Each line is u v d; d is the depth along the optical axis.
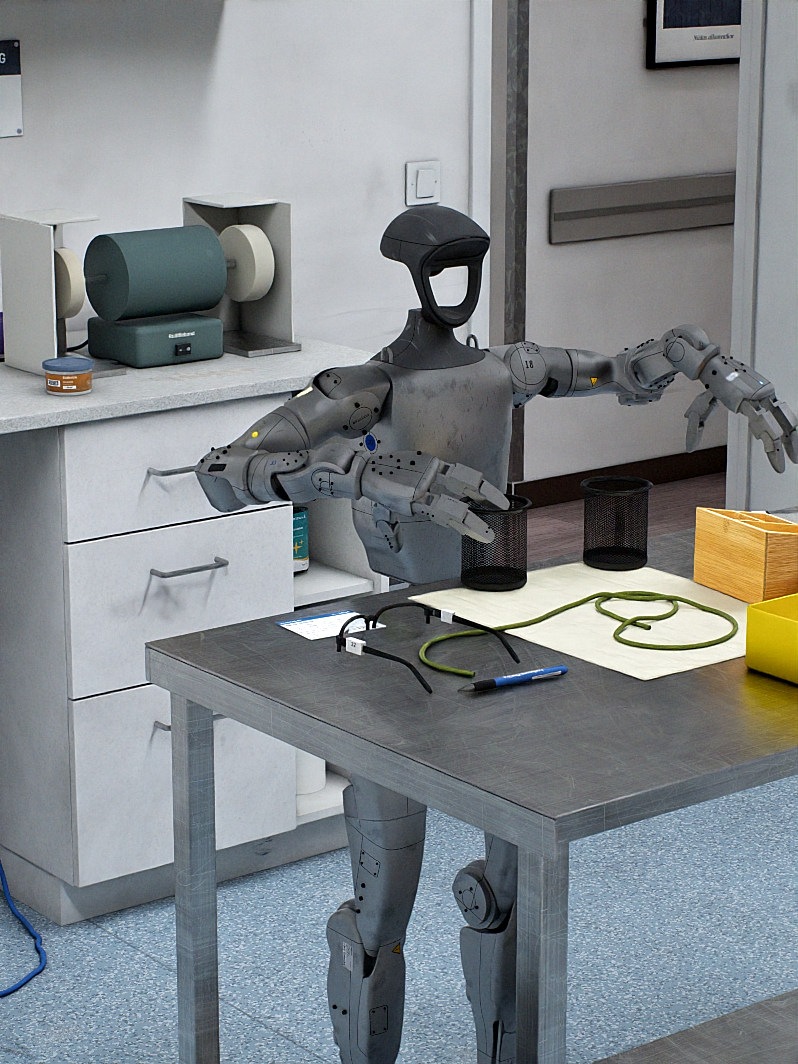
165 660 2.882
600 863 4.687
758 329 5.936
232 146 4.969
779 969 4.235
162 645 2.901
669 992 4.149
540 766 2.509
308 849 4.714
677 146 7.358
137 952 4.304
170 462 4.279
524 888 2.449
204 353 4.514
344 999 3.483
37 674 4.333
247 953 4.300
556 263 7.165
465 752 2.549
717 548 3.097
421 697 2.718
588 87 7.111
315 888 4.574
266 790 4.539
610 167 7.218
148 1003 4.111
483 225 5.371
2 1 4.609
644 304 7.400
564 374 3.458
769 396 3.342
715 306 7.577
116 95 4.790
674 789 2.470
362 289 5.228
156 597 4.315
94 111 4.768
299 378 4.389
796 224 5.795
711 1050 3.492
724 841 4.792
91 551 4.218
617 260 7.303
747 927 4.403
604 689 2.744
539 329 7.174
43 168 4.726
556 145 7.081
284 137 5.039
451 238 3.261
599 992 4.149
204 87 4.904
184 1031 2.998
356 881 3.424
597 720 2.644
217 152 4.950
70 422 4.128
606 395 7.379
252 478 3.153
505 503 3.094
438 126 5.266
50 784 4.355
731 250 7.572
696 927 4.403
